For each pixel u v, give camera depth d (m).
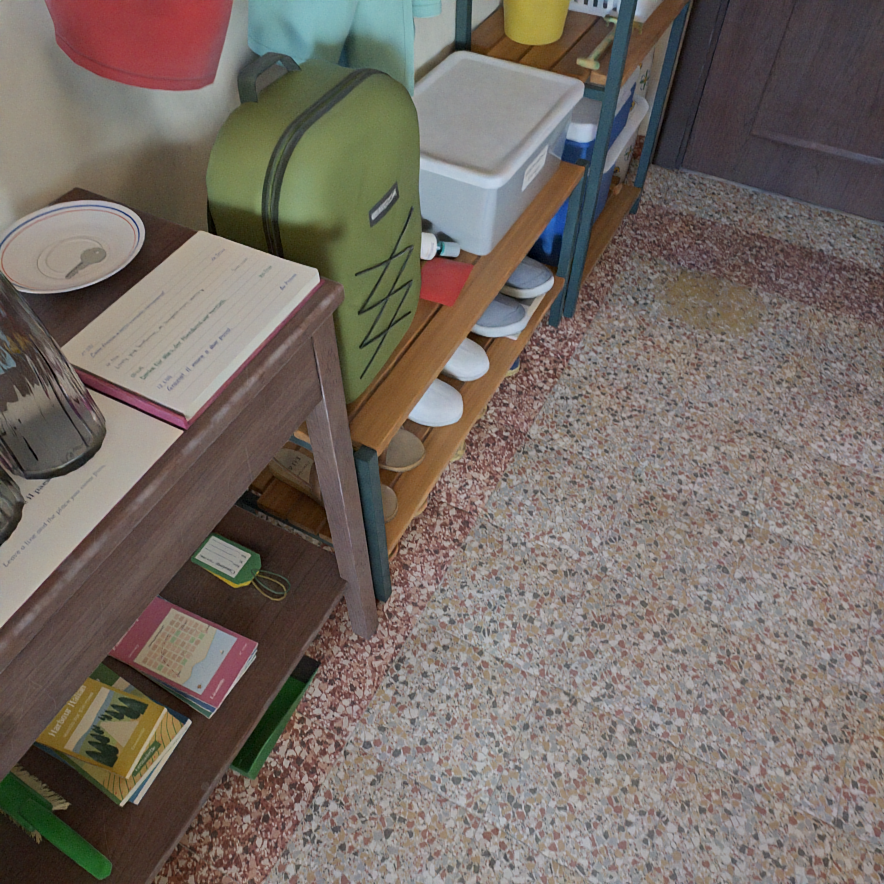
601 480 1.534
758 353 1.774
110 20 0.672
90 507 0.537
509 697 1.248
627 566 1.407
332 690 1.253
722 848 1.106
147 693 1.031
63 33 0.690
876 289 1.929
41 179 0.768
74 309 0.676
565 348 1.780
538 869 1.087
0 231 0.749
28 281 0.683
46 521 0.529
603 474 1.544
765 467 1.558
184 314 0.651
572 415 1.645
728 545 1.438
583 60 1.410
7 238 0.714
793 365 1.750
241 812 1.132
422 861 1.093
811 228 2.095
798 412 1.656
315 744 1.197
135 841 0.914
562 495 1.509
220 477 0.655
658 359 1.759
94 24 0.673
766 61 1.950
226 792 1.150
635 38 1.503
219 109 0.963
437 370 1.118
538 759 1.185
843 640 1.316
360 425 1.042
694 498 1.507
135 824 0.926
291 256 0.789
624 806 1.142
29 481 0.551
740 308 1.876
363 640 1.309
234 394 0.611
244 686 1.038
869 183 2.043
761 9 1.871
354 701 1.241
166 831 0.922
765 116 2.049
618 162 2.131
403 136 0.861
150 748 0.956
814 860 1.097
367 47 0.954
